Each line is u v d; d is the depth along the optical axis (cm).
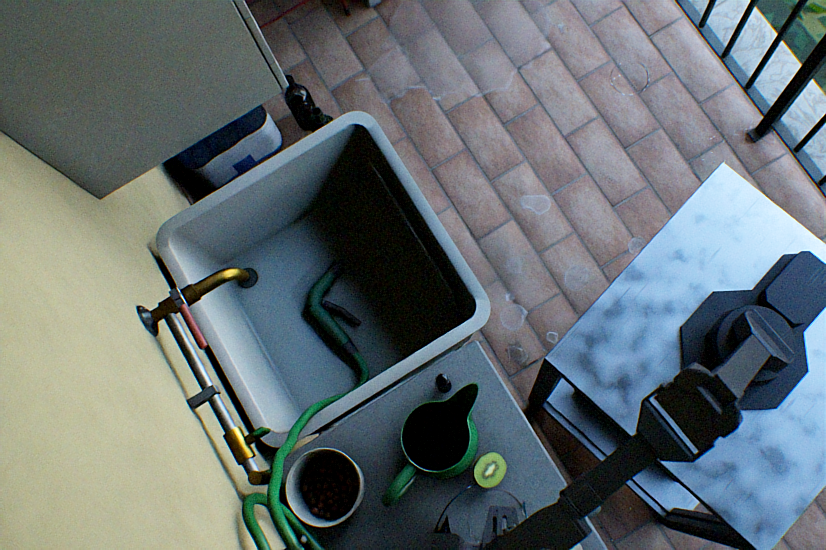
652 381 153.3
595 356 154.9
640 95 258.2
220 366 171.5
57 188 135.7
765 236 157.2
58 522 77.1
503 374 243.6
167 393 128.8
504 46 264.8
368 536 149.7
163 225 171.1
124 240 156.7
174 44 129.2
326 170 183.4
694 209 159.3
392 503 138.0
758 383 146.8
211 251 186.5
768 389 150.6
